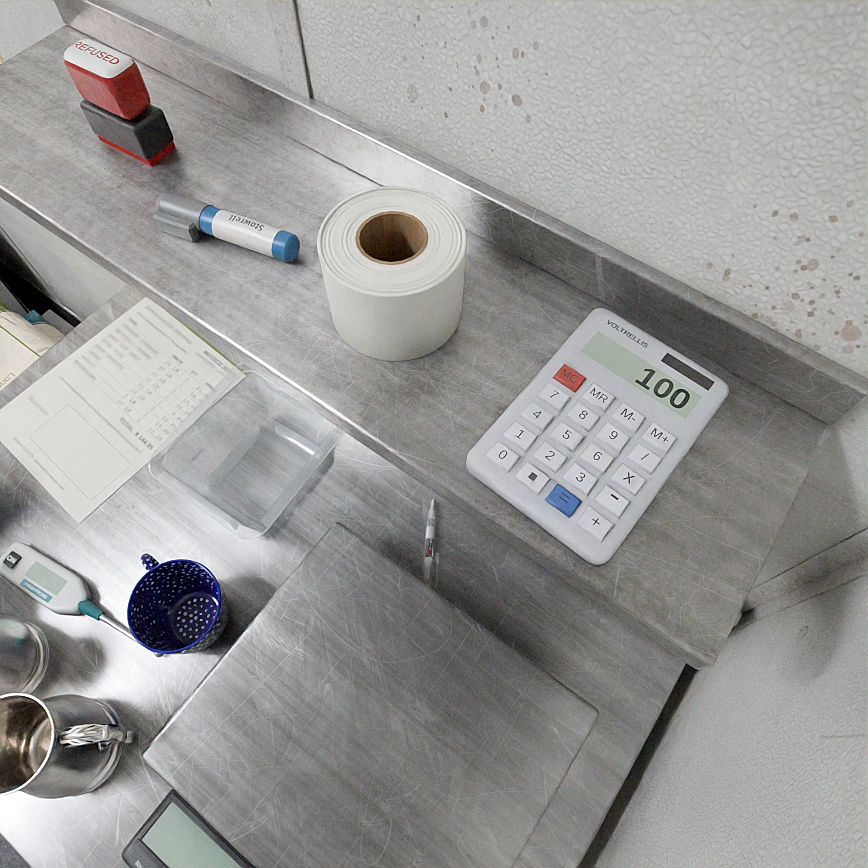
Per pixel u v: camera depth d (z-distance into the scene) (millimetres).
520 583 717
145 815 609
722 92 294
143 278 444
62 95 540
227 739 575
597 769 630
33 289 1878
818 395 378
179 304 433
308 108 470
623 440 366
